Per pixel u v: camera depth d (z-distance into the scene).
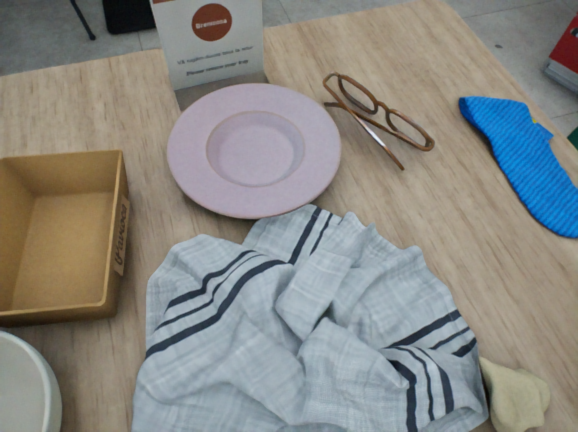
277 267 0.338
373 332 0.336
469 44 0.531
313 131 0.420
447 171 0.425
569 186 0.414
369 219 0.393
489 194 0.412
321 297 0.325
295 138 0.424
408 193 0.409
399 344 0.327
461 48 0.526
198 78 0.465
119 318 0.338
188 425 0.290
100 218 0.382
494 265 0.372
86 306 0.292
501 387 0.290
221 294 0.332
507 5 1.851
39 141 0.430
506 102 0.454
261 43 0.457
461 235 0.387
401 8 0.566
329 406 0.272
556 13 1.831
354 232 0.380
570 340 0.339
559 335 0.341
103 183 0.390
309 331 0.315
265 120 0.437
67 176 0.378
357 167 0.424
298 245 0.375
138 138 0.436
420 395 0.293
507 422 0.280
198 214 0.390
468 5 1.843
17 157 0.357
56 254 0.363
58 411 0.266
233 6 0.411
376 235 0.382
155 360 0.312
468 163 0.431
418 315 0.336
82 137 0.434
